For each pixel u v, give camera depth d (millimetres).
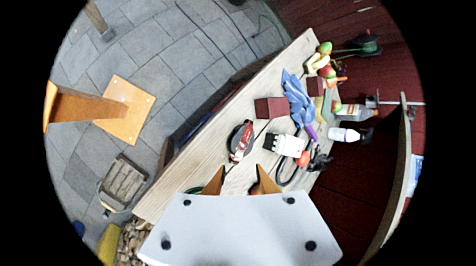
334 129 529
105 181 696
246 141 281
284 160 372
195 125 1104
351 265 150
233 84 1251
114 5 559
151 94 905
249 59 1321
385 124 370
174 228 55
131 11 677
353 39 880
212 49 1116
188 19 964
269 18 1421
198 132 269
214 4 1061
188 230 55
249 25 1292
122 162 787
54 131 410
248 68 933
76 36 418
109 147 746
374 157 381
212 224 60
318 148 431
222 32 1145
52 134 392
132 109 828
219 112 278
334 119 596
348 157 499
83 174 591
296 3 1134
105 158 725
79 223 436
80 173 573
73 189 501
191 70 1046
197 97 1094
